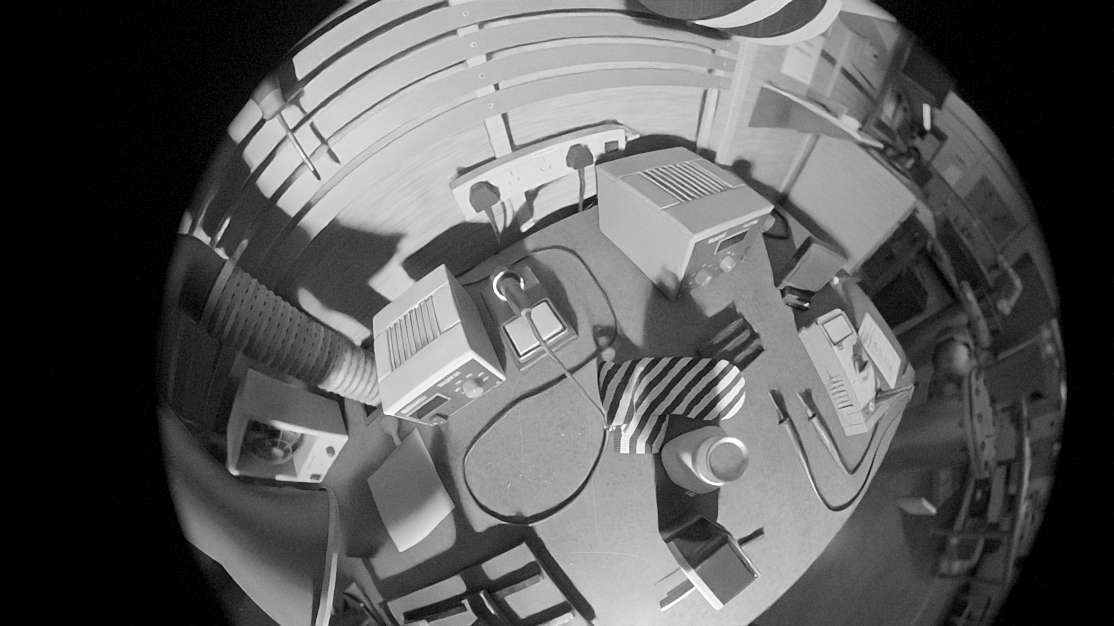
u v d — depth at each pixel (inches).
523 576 8.70
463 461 10.93
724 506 10.25
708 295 13.82
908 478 33.46
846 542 31.30
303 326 5.85
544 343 6.96
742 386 11.73
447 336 8.83
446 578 8.42
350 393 9.49
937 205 41.96
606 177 10.74
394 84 3.22
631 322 13.26
